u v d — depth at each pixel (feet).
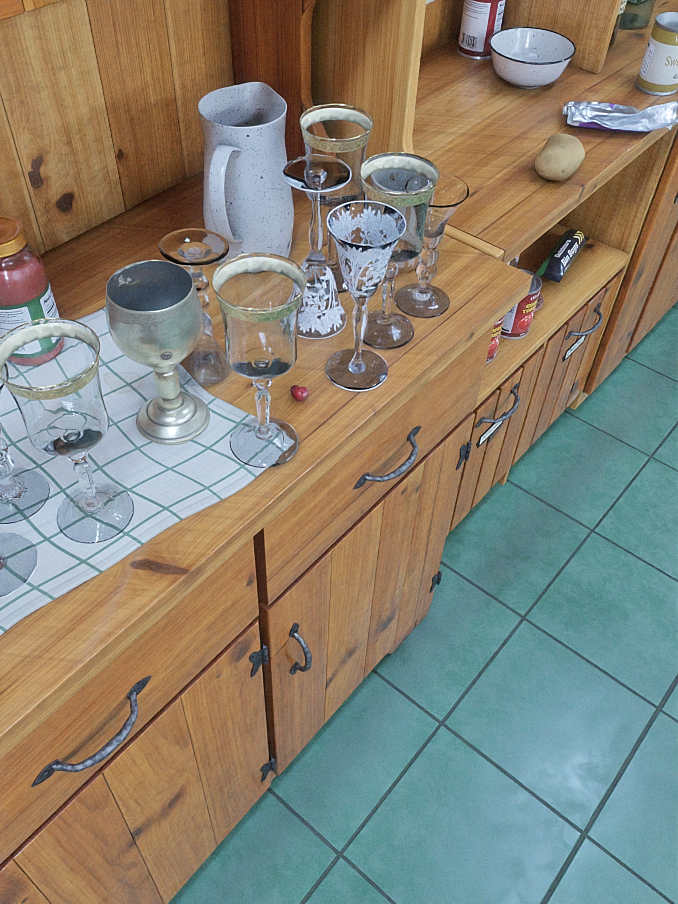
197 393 3.052
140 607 2.447
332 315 3.276
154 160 3.840
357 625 4.390
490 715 5.354
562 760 5.174
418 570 4.795
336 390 3.097
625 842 4.865
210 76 3.853
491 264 3.668
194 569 2.549
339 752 5.161
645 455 6.933
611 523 6.437
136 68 3.512
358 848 4.792
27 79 3.156
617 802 5.015
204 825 4.060
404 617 5.093
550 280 5.596
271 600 3.284
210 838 4.244
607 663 5.630
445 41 5.228
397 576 4.516
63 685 2.296
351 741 5.210
